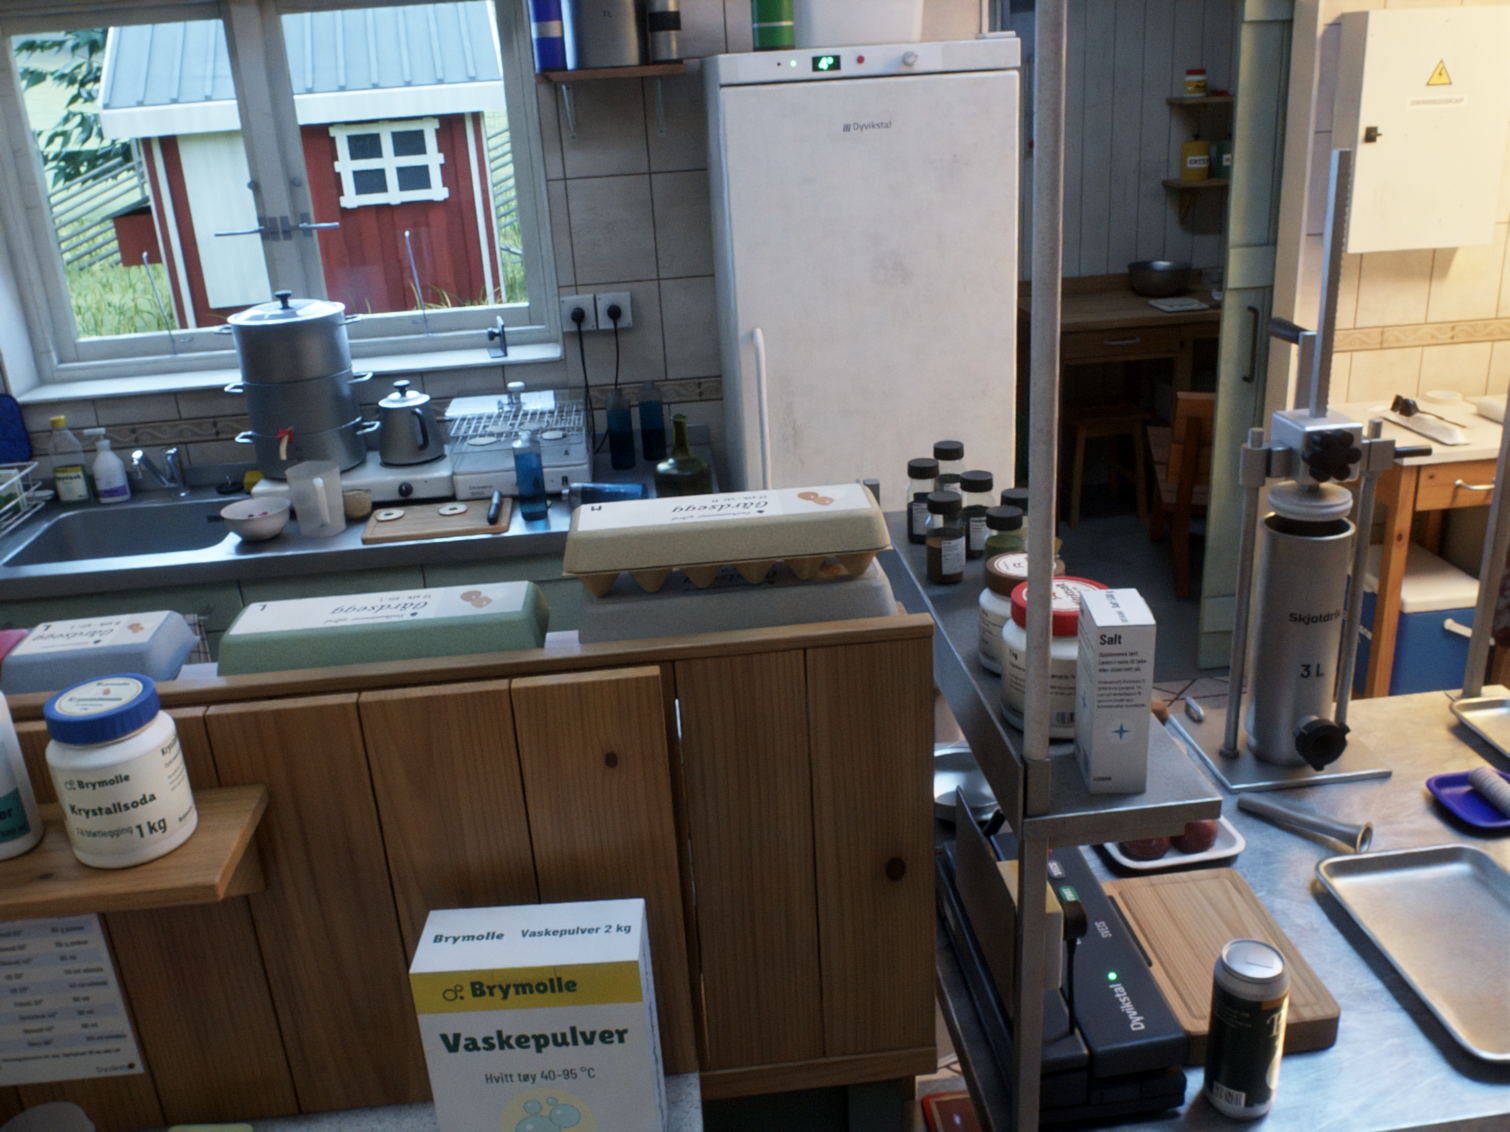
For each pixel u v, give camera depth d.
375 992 1.204
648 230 3.208
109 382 3.324
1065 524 5.279
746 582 1.214
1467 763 1.754
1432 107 3.145
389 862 1.156
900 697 1.195
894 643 1.175
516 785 1.140
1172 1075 1.197
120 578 2.759
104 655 1.153
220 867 0.996
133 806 0.985
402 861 1.157
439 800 1.138
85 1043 1.194
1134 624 1.005
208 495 3.235
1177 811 1.042
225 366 3.392
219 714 1.091
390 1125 1.228
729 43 3.071
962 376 2.742
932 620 1.174
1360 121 3.142
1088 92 5.117
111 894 0.973
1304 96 3.267
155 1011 1.190
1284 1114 1.200
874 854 1.253
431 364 3.277
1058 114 0.846
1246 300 3.569
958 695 1.211
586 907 1.128
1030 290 5.357
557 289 3.235
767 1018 1.312
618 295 3.213
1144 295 5.228
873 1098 1.377
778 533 1.166
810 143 2.545
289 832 1.136
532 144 3.268
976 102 2.546
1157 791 1.058
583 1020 1.079
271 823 1.131
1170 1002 1.293
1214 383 5.318
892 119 2.543
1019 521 1.409
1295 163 3.347
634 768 1.145
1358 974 1.374
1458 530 3.610
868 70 2.504
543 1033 1.083
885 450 2.784
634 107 3.103
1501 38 3.100
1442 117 3.156
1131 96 5.137
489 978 1.061
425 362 3.305
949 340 2.712
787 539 1.167
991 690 1.243
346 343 3.047
